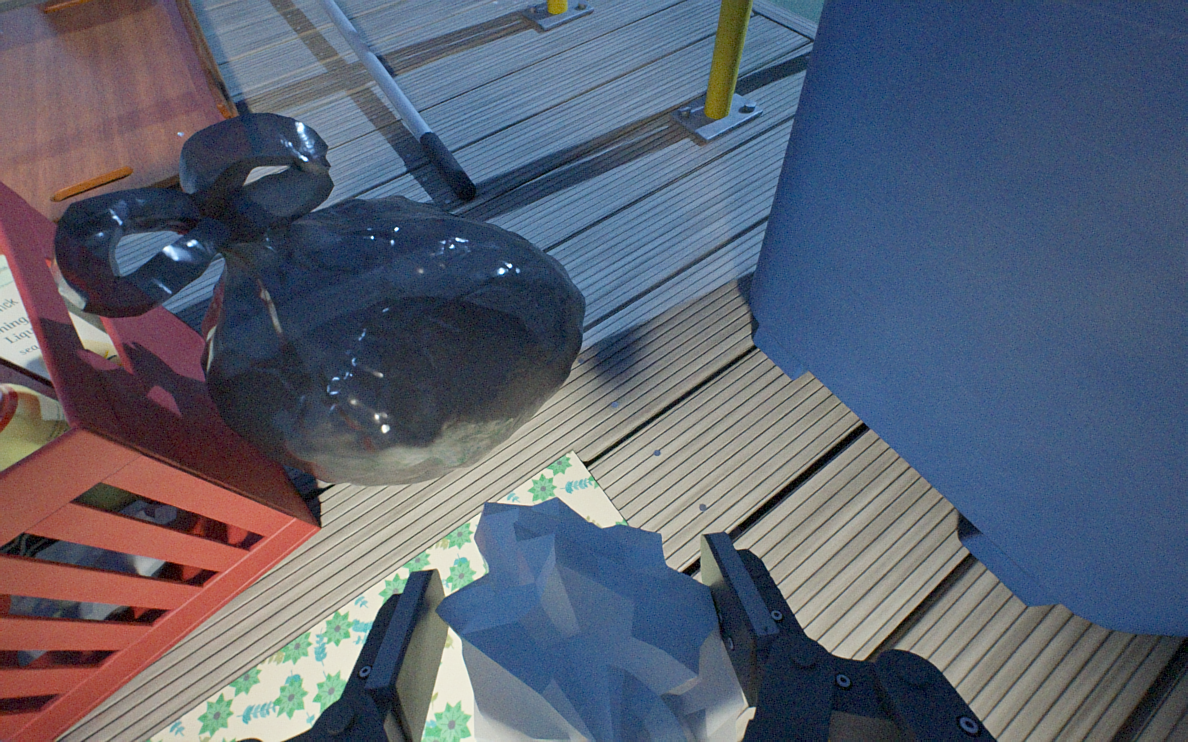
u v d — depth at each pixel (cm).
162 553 31.3
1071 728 32.6
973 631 35.7
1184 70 16.0
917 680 8.8
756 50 78.5
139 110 72.2
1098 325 22.1
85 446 23.6
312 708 35.1
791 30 81.6
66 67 80.3
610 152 66.8
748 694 10.9
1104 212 19.7
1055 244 21.8
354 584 39.6
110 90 75.7
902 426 36.6
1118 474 24.8
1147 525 25.0
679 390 47.2
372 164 68.2
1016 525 32.3
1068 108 19.0
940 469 35.6
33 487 23.1
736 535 42.9
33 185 64.0
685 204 60.6
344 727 9.0
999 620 36.0
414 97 76.5
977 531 37.2
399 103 69.8
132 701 36.1
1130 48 16.8
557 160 66.6
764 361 48.4
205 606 37.4
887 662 9.3
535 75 77.9
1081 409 24.7
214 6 97.8
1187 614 25.9
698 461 43.4
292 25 91.3
